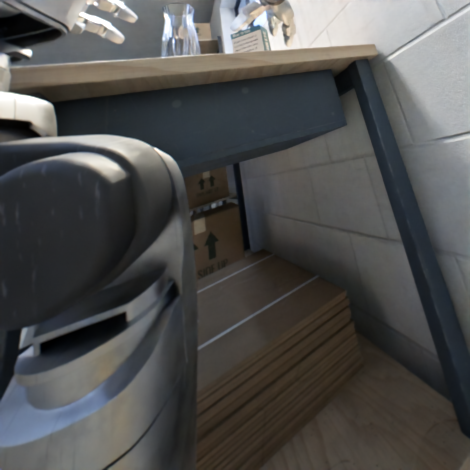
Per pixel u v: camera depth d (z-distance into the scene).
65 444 0.142
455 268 0.503
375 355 0.629
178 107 0.466
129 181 0.183
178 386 0.182
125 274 0.208
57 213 0.155
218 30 2.759
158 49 3.544
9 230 0.150
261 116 0.524
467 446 0.410
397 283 0.639
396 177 0.544
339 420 0.506
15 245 0.149
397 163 0.561
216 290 0.881
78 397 0.153
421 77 0.554
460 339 0.459
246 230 1.839
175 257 0.216
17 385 0.163
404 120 0.599
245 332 0.602
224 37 2.520
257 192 1.697
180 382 0.185
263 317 0.640
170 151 0.432
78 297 0.150
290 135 0.533
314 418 0.524
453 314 0.472
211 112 0.486
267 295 0.743
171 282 0.209
